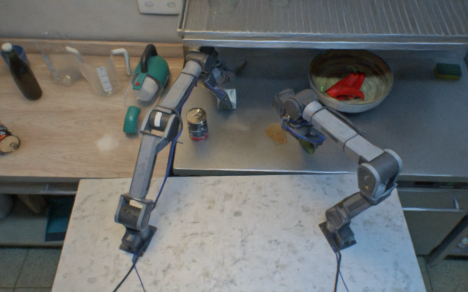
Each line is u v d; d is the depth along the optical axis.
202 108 1.665
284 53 1.837
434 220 1.829
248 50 1.829
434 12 1.342
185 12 1.338
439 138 1.579
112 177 1.491
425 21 1.407
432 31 1.376
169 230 1.310
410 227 1.888
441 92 1.723
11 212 2.210
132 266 1.231
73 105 1.696
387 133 1.592
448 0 1.478
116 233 1.304
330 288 1.205
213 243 1.284
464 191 1.633
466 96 1.709
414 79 1.768
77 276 1.223
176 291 1.197
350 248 1.278
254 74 1.785
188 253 1.265
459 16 1.423
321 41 1.346
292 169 1.490
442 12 1.341
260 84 1.749
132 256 1.259
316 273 1.230
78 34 1.822
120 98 1.722
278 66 1.816
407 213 1.786
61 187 1.614
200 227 1.316
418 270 1.239
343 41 1.346
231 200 1.375
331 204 1.368
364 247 1.280
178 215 1.341
